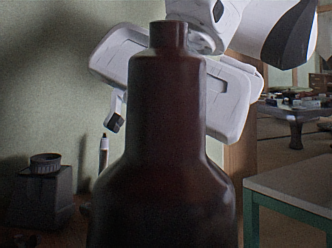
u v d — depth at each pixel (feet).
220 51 1.511
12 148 2.237
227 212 0.894
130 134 0.966
